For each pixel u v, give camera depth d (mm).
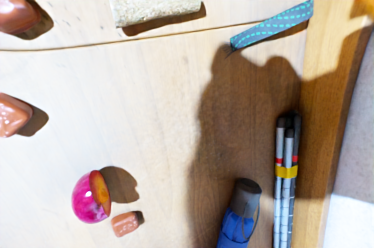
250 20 266
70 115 223
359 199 330
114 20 189
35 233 254
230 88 290
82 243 284
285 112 350
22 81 198
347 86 279
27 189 233
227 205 375
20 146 216
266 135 352
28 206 240
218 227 387
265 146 360
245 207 326
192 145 299
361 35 254
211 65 266
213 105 289
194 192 333
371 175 303
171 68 247
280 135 348
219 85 281
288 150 351
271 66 304
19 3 172
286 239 450
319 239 409
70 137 231
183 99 267
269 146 364
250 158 356
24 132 213
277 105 337
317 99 320
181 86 260
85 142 239
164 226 332
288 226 440
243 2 254
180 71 253
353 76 276
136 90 240
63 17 193
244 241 348
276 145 361
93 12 200
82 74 214
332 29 275
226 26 258
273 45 293
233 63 278
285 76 322
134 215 286
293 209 419
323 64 297
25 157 221
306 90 333
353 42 258
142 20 205
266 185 400
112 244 304
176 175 306
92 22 202
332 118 307
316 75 311
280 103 338
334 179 353
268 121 342
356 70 274
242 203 330
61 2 190
